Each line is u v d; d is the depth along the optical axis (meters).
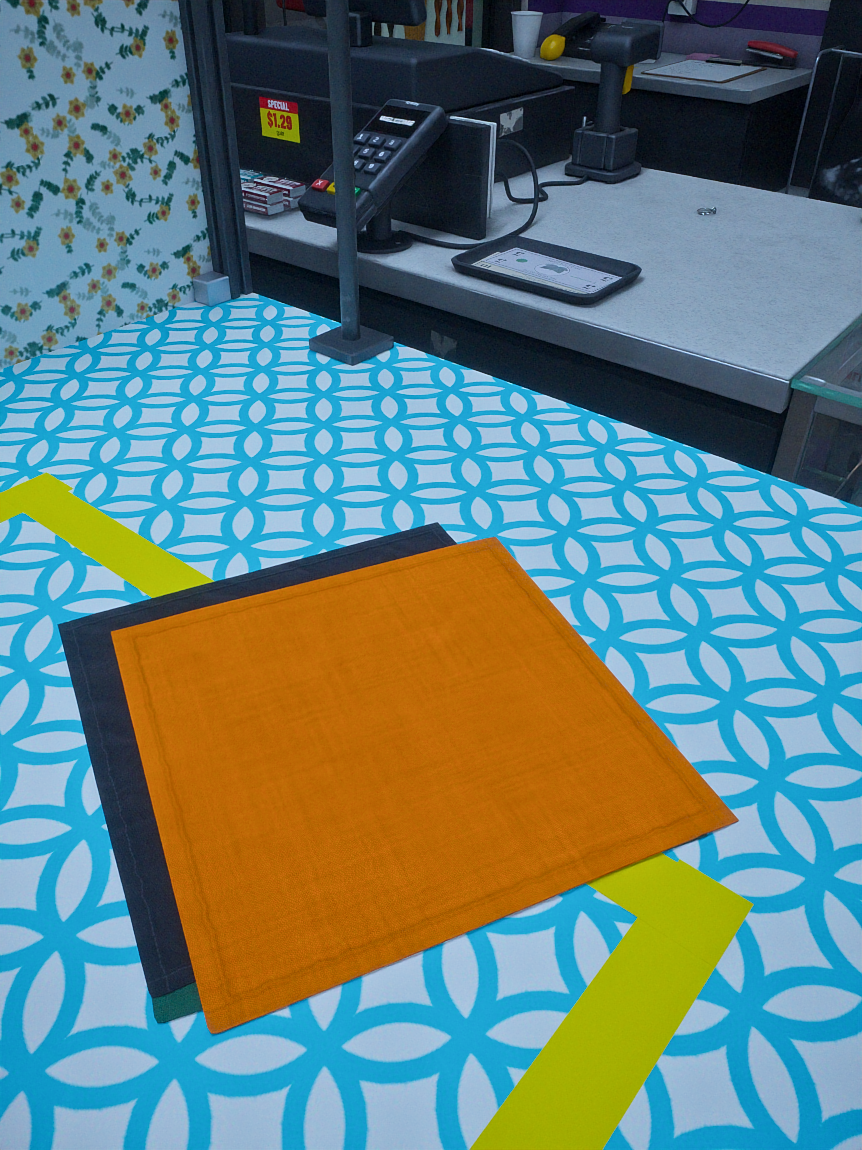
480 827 0.432
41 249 0.829
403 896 0.402
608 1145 0.325
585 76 2.386
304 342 0.899
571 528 0.641
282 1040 0.354
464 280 1.011
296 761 0.464
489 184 1.133
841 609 0.572
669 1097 0.338
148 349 0.883
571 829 0.432
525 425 0.764
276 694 0.502
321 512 0.655
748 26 2.485
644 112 2.354
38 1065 0.345
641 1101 0.337
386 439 0.742
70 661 0.525
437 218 1.148
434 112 1.046
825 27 2.361
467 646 0.536
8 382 0.822
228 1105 0.335
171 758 0.465
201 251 0.967
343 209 0.798
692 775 0.461
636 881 0.413
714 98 2.210
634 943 0.389
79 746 0.475
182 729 0.481
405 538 0.627
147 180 0.885
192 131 0.901
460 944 0.388
